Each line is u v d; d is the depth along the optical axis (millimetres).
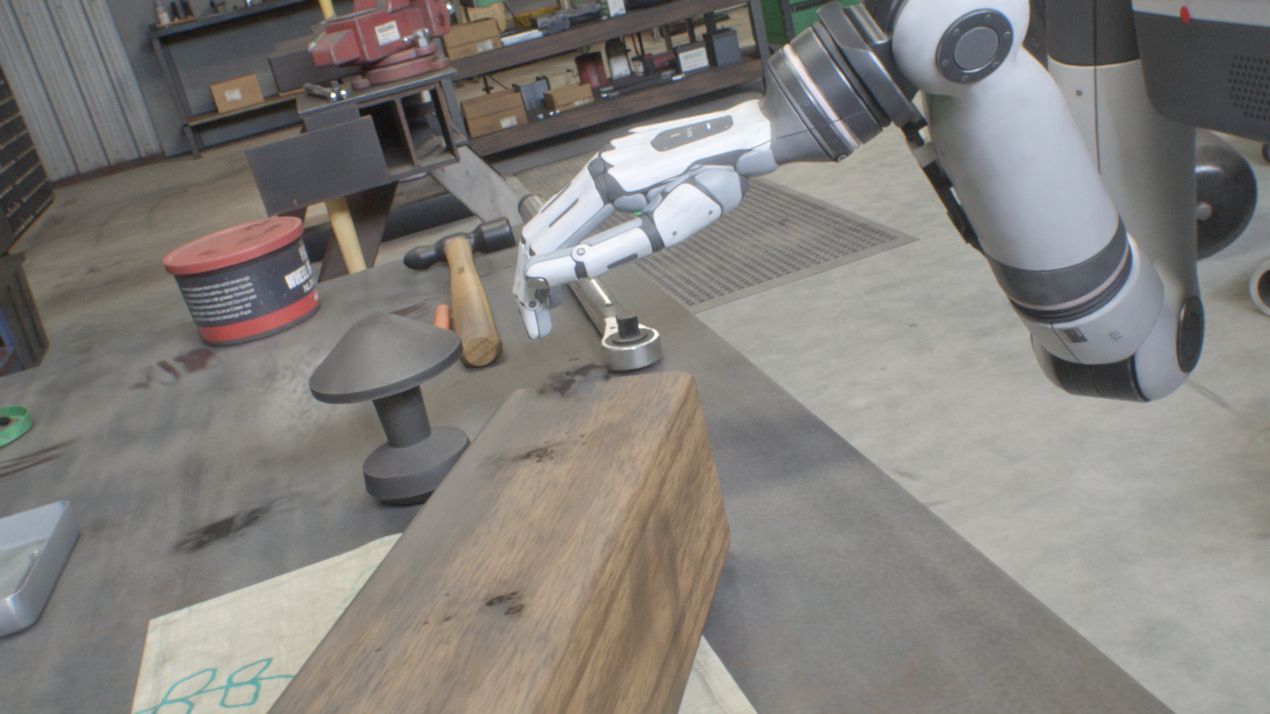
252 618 597
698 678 474
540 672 344
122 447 878
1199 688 1652
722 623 509
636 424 483
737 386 732
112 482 818
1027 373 2650
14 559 733
